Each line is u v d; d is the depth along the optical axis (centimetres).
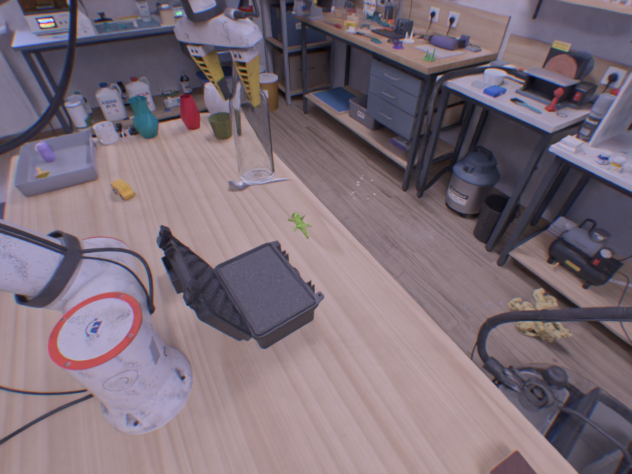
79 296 49.1
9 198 98.4
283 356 64.5
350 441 54.2
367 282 77.6
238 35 38.1
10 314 70.2
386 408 57.9
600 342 164.1
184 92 328.9
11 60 263.2
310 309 64.0
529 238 199.5
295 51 348.7
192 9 37.4
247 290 67.0
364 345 66.3
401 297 74.7
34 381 60.2
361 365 63.4
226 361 63.6
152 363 49.4
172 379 55.2
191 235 88.1
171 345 65.8
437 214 233.0
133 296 52.1
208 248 84.8
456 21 223.7
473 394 59.7
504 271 196.5
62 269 47.5
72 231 88.6
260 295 66.2
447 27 231.9
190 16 38.2
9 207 95.4
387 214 232.3
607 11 158.5
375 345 66.4
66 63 38.1
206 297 52.6
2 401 57.6
